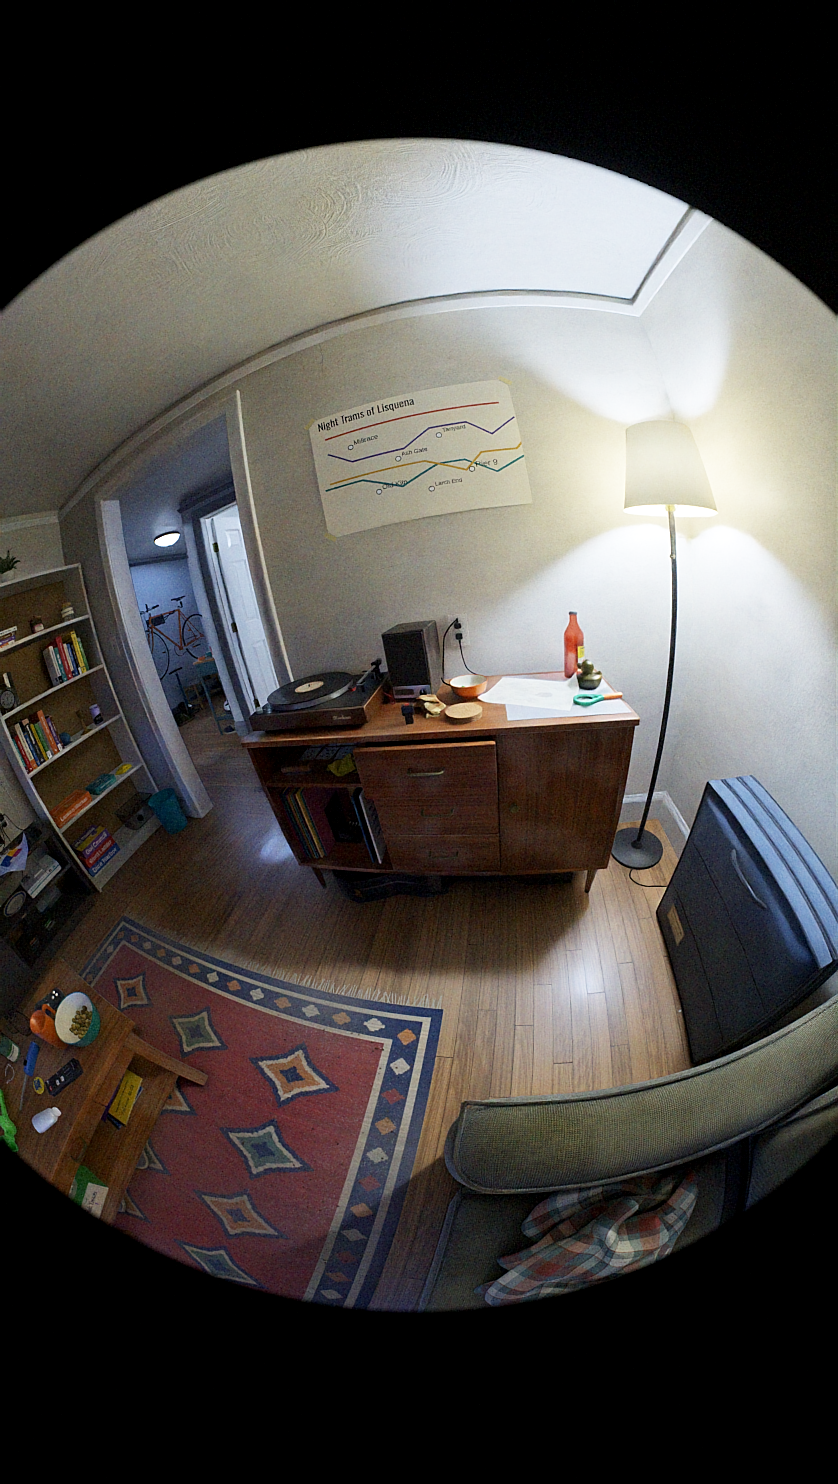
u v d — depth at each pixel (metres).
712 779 0.956
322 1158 0.411
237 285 0.365
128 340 0.373
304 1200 0.265
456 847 1.093
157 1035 0.702
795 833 0.471
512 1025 0.771
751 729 0.730
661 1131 0.150
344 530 1.122
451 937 1.109
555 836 1.008
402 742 1.277
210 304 0.406
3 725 0.905
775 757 0.618
